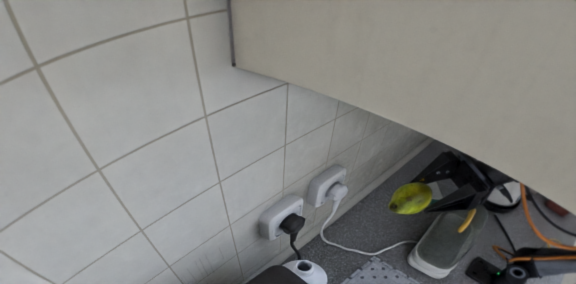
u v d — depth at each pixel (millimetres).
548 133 130
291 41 188
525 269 563
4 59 118
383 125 606
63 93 163
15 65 126
